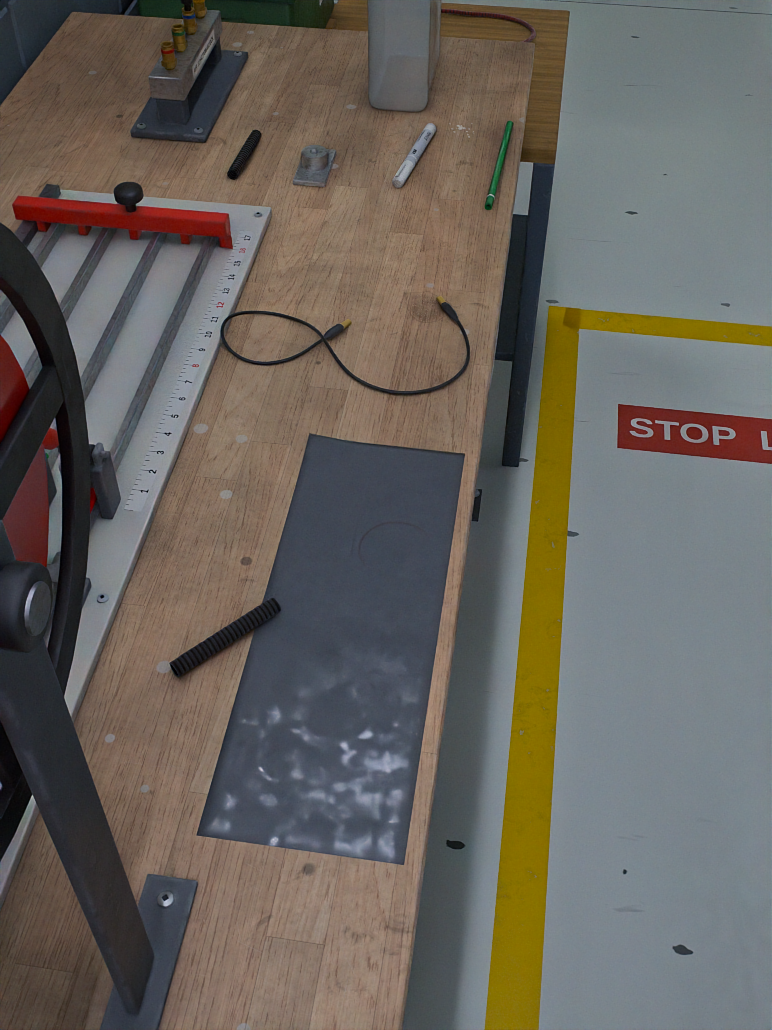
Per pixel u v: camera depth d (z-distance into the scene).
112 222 1.307
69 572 0.602
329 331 1.213
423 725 0.895
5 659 0.476
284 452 1.102
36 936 0.782
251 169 1.450
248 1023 0.743
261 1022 0.743
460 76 1.616
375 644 0.948
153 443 1.093
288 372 1.182
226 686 0.920
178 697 0.913
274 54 1.663
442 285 1.283
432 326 1.233
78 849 0.591
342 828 0.836
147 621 0.965
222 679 0.925
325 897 0.801
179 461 1.094
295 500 1.059
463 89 1.591
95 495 1.020
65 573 0.603
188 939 0.781
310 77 1.615
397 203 1.396
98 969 0.767
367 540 1.025
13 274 0.495
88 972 0.766
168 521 1.042
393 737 0.888
